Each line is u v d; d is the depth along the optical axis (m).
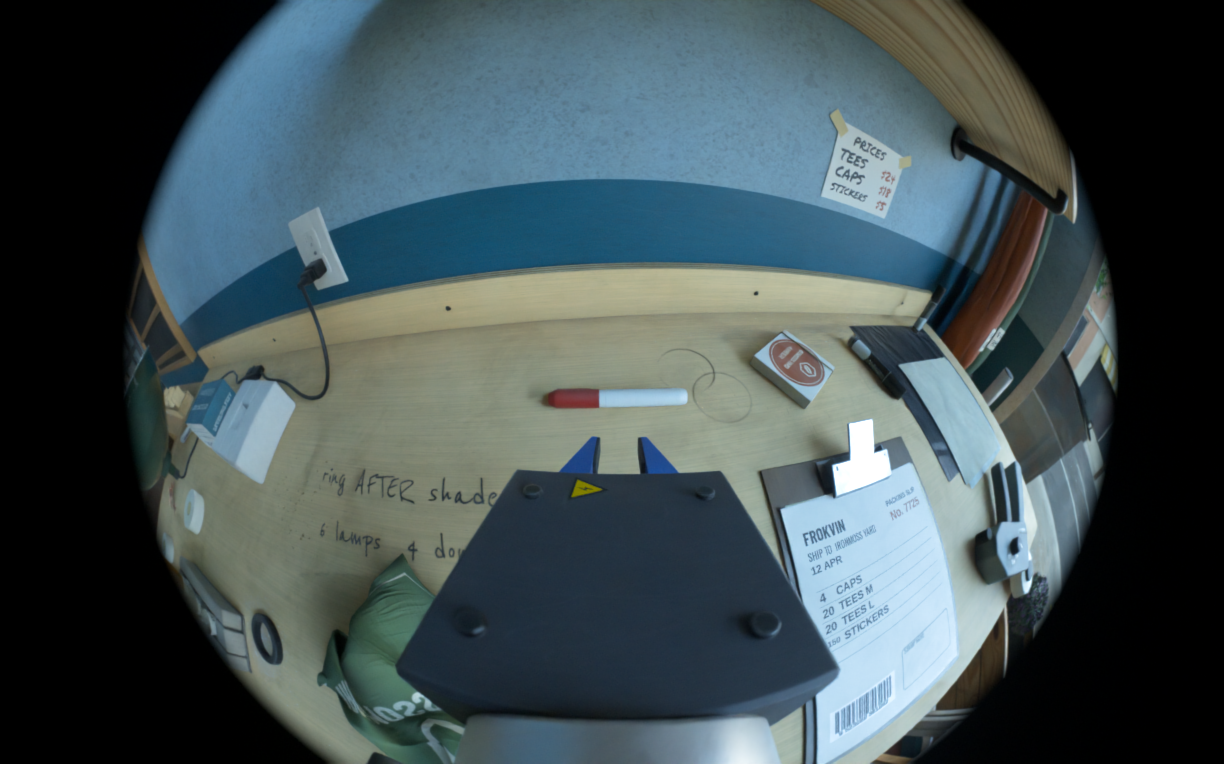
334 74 0.093
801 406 0.283
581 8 0.127
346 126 0.146
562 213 0.285
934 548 0.143
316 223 0.203
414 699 0.067
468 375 0.297
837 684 0.085
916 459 0.226
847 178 0.262
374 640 0.085
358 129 0.155
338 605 0.110
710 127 0.228
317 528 0.151
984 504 0.155
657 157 0.251
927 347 0.380
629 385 0.298
